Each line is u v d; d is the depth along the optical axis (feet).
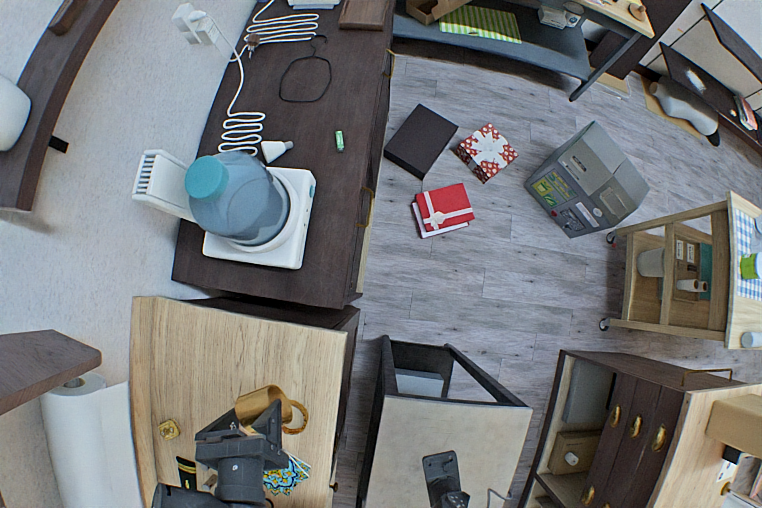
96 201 1.297
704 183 4.952
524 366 4.785
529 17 4.309
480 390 4.770
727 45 2.296
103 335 1.454
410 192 4.929
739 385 1.909
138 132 1.505
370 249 4.886
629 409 2.751
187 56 1.712
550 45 4.274
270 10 2.201
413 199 4.923
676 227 3.344
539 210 4.912
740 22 2.111
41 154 0.608
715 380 2.356
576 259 4.869
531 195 4.925
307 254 2.084
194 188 1.162
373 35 2.174
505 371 4.783
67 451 0.758
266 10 2.201
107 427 0.983
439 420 1.958
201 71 1.942
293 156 2.119
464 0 3.601
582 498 2.909
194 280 2.078
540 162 4.955
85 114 1.051
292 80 2.153
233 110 2.143
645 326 3.592
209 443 0.993
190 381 1.879
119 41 1.074
